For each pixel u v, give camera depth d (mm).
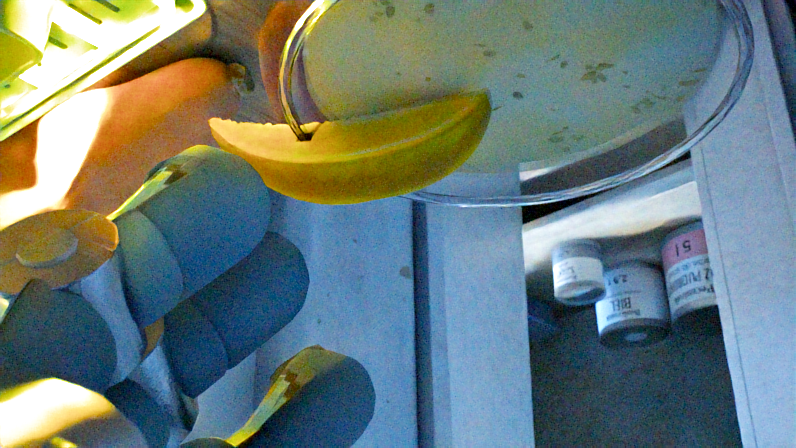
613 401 2473
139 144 380
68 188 380
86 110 384
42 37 240
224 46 387
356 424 146
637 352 2473
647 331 2236
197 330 133
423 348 660
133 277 112
